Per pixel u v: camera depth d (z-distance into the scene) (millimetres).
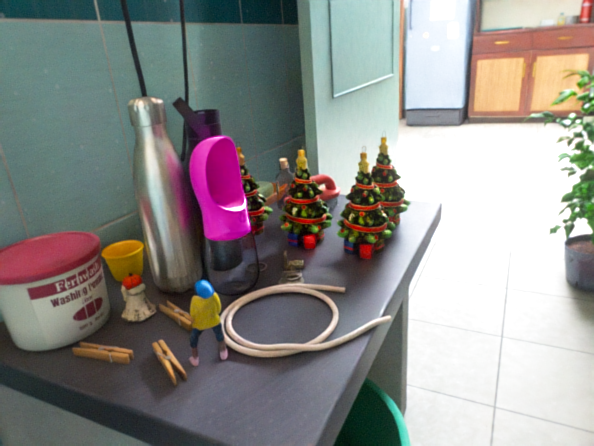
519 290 1561
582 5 4018
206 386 442
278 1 1137
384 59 1577
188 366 473
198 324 452
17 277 474
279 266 674
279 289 598
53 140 628
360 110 1369
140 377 462
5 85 564
